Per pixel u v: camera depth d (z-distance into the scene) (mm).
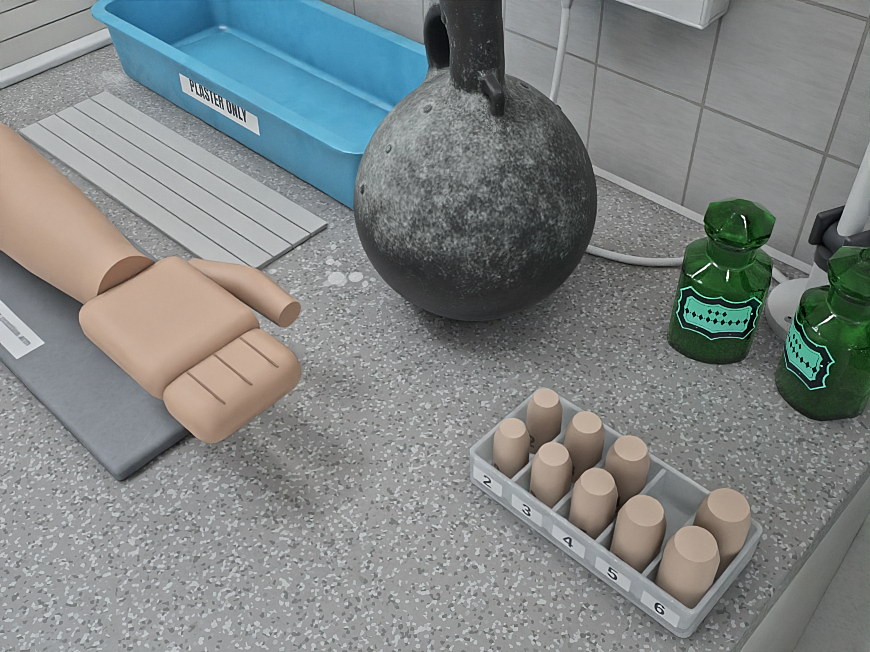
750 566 518
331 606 508
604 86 746
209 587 519
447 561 526
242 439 596
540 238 568
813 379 574
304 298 695
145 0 944
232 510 556
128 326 533
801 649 974
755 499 550
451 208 555
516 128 557
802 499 549
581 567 521
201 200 783
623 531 485
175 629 501
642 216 756
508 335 659
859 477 561
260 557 532
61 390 617
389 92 876
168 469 580
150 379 511
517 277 577
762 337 650
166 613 508
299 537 541
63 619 507
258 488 568
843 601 886
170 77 875
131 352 520
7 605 514
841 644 922
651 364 634
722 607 500
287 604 509
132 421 595
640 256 719
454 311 607
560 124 581
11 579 526
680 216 754
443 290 585
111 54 993
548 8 744
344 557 530
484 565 523
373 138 605
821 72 608
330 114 881
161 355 515
